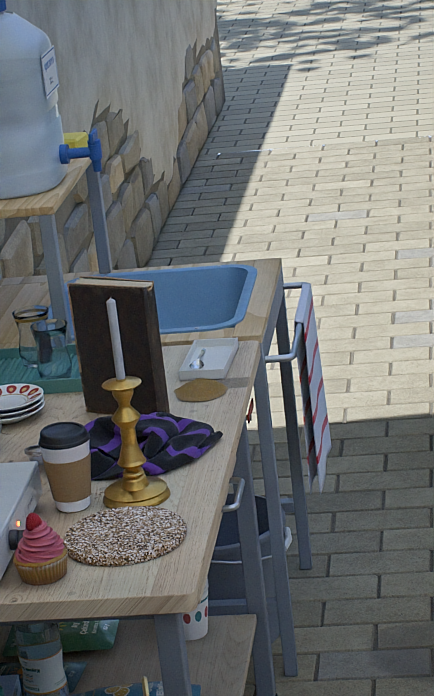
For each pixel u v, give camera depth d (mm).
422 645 3280
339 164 6750
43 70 3041
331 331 4970
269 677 3116
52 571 2220
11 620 2195
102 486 2494
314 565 3633
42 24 4507
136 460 2414
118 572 2235
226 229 6069
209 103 7438
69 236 4658
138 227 5613
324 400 3465
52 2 4647
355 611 3431
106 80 5237
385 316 5042
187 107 6843
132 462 2413
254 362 2908
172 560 2250
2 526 2256
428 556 3615
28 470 2419
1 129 3024
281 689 3187
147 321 2661
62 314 3052
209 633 3029
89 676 2935
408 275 5375
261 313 3133
